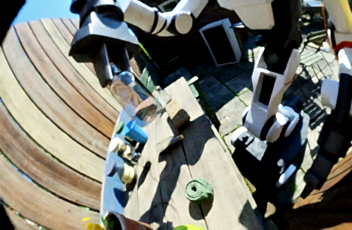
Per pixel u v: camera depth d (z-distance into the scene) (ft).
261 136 1.655
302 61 2.527
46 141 0.591
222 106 5.129
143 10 0.644
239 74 6.018
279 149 2.505
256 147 2.788
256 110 1.663
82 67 1.513
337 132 0.402
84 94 1.438
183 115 1.317
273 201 2.244
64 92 1.016
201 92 3.498
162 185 1.058
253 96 1.641
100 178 1.130
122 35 0.415
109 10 0.333
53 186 0.476
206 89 6.481
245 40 8.935
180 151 1.222
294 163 2.504
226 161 0.935
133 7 0.563
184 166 1.088
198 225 0.694
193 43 8.288
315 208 0.641
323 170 0.458
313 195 1.105
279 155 2.381
